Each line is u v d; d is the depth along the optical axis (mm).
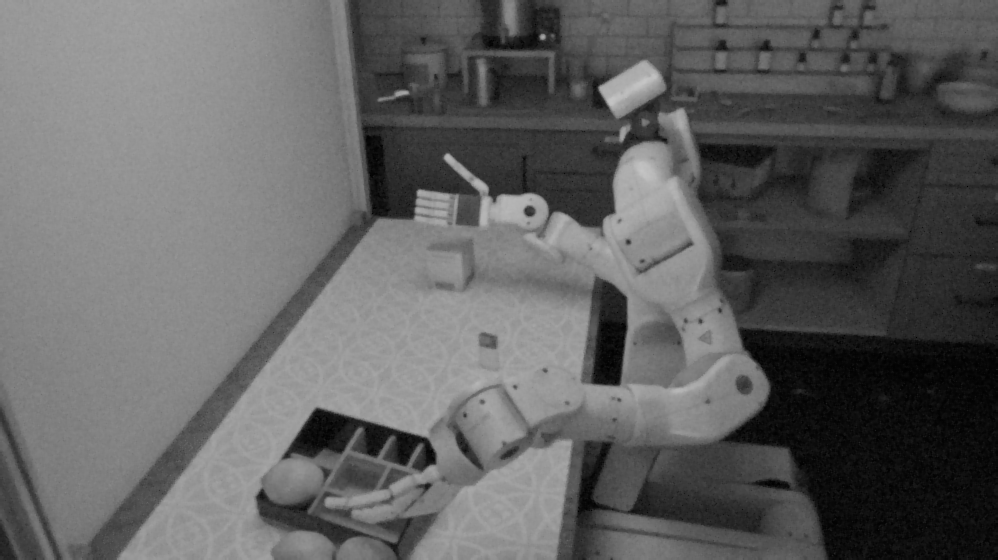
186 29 1401
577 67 2948
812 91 2845
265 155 1733
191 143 1439
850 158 2702
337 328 1770
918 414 2607
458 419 1011
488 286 1930
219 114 1531
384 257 2091
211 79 1494
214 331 1556
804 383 2782
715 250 1158
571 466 1344
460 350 1675
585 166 2723
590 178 2740
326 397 1536
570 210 2814
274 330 1773
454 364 1628
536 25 2854
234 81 1581
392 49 3264
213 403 1532
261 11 1676
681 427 1066
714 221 2816
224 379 1604
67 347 1143
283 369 1628
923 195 2582
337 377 1597
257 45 1667
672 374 1467
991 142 2471
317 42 1978
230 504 1279
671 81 2914
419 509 1050
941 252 2660
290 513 1200
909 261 2693
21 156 1036
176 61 1377
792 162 3194
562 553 1173
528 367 1611
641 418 1057
